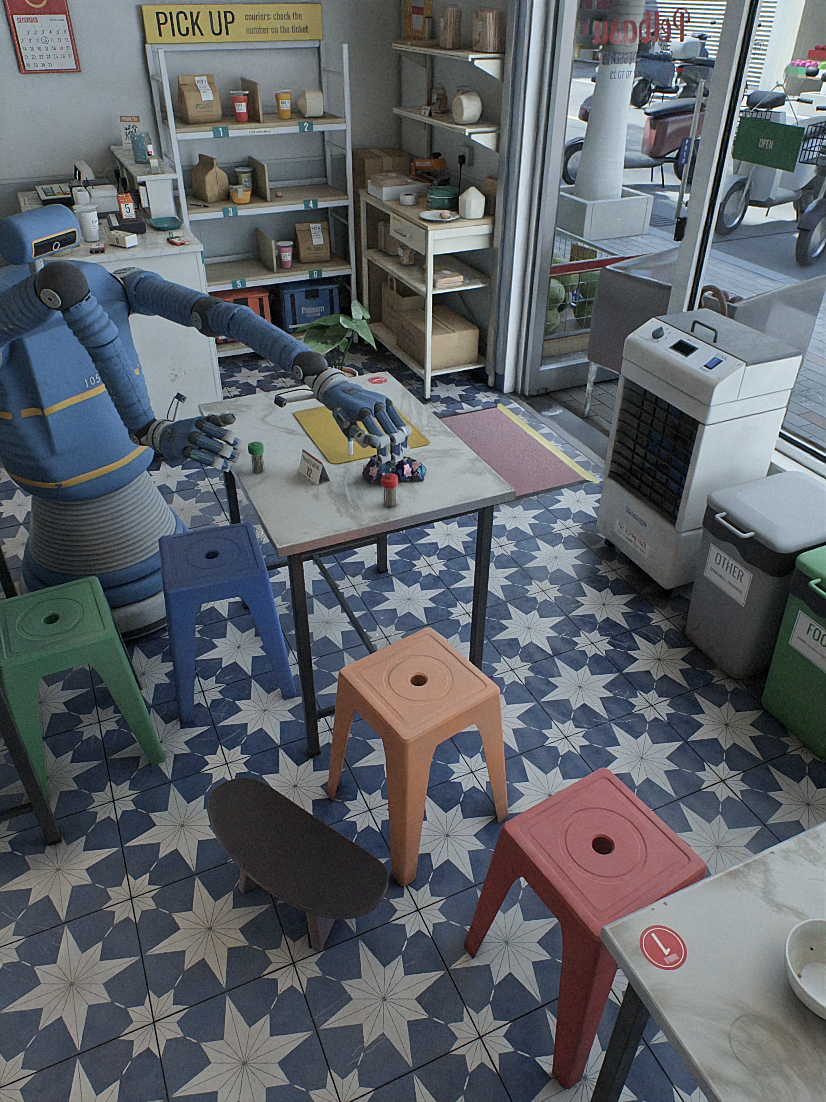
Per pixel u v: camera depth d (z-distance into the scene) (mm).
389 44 4285
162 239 3225
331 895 1679
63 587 2110
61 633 1965
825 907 1075
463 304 4305
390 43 4285
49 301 1784
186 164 4191
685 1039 941
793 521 2207
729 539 2301
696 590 2511
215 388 3514
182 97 3841
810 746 2236
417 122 4165
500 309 3963
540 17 3246
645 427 2818
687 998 979
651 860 1459
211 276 4285
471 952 1760
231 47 3969
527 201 3653
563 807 1552
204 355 3415
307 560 2746
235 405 2340
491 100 3642
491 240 3800
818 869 1121
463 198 3672
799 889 1097
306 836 1820
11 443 2245
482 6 3353
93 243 3175
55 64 3725
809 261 5985
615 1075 1211
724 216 6637
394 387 2445
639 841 1493
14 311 1836
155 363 3347
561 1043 1522
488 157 3777
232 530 2330
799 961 1000
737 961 1016
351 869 1736
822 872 1118
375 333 4526
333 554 2779
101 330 1856
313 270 4384
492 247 3930
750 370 2316
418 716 1743
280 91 4190
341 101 4337
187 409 3512
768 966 1011
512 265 3808
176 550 2248
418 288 3865
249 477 2002
